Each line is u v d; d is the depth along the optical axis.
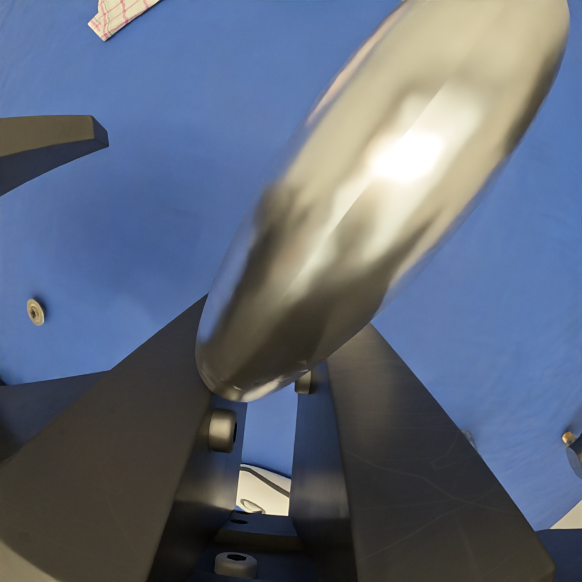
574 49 0.107
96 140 0.057
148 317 0.226
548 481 0.253
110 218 0.204
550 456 0.237
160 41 0.158
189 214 0.197
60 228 0.211
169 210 0.198
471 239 0.181
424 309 0.200
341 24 0.145
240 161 0.183
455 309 0.197
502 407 0.219
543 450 0.234
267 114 0.172
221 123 0.176
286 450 0.253
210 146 0.182
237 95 0.170
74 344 0.247
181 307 0.219
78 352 0.249
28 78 0.167
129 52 0.161
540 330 0.193
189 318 0.057
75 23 0.149
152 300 0.220
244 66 0.162
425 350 0.209
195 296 0.215
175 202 0.196
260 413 0.242
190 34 0.156
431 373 0.215
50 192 0.202
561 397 0.210
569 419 0.218
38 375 0.273
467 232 0.180
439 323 0.202
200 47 0.159
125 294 0.222
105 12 0.145
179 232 0.202
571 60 0.113
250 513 0.065
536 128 0.147
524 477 0.250
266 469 0.265
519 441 0.231
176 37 0.157
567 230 0.165
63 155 0.057
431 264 0.190
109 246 0.211
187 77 0.167
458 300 0.195
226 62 0.162
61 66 0.165
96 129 0.057
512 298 0.189
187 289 0.214
